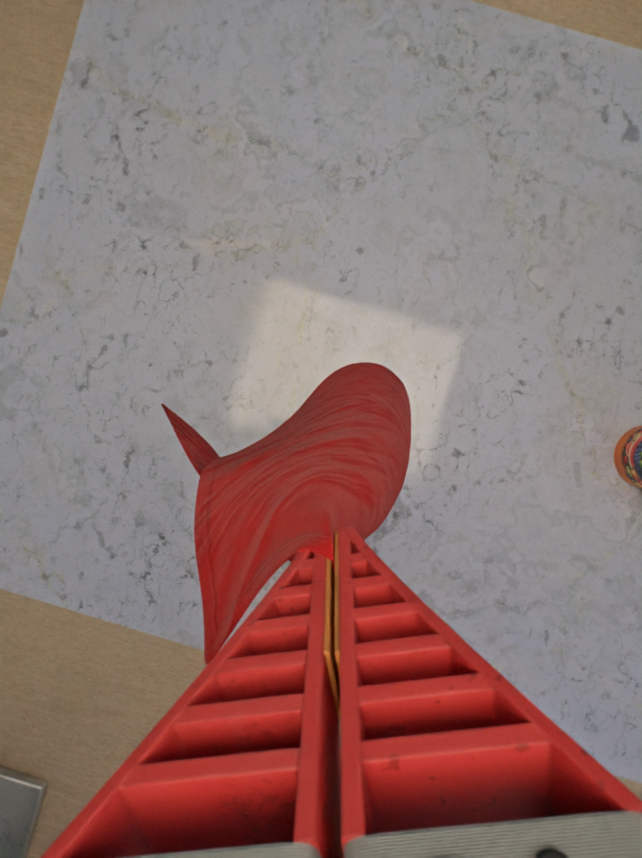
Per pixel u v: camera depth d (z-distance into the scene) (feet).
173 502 1.917
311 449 0.755
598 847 0.210
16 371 1.912
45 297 1.901
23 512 1.929
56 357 1.908
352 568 0.425
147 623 1.933
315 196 1.870
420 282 1.873
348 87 1.855
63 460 1.920
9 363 1.912
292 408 1.897
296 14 1.851
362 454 0.768
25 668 1.959
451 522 1.899
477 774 0.264
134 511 1.921
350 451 0.755
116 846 0.268
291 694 0.308
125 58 1.868
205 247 1.884
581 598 1.898
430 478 1.895
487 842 0.218
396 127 1.857
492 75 1.844
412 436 1.891
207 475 0.879
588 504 1.886
